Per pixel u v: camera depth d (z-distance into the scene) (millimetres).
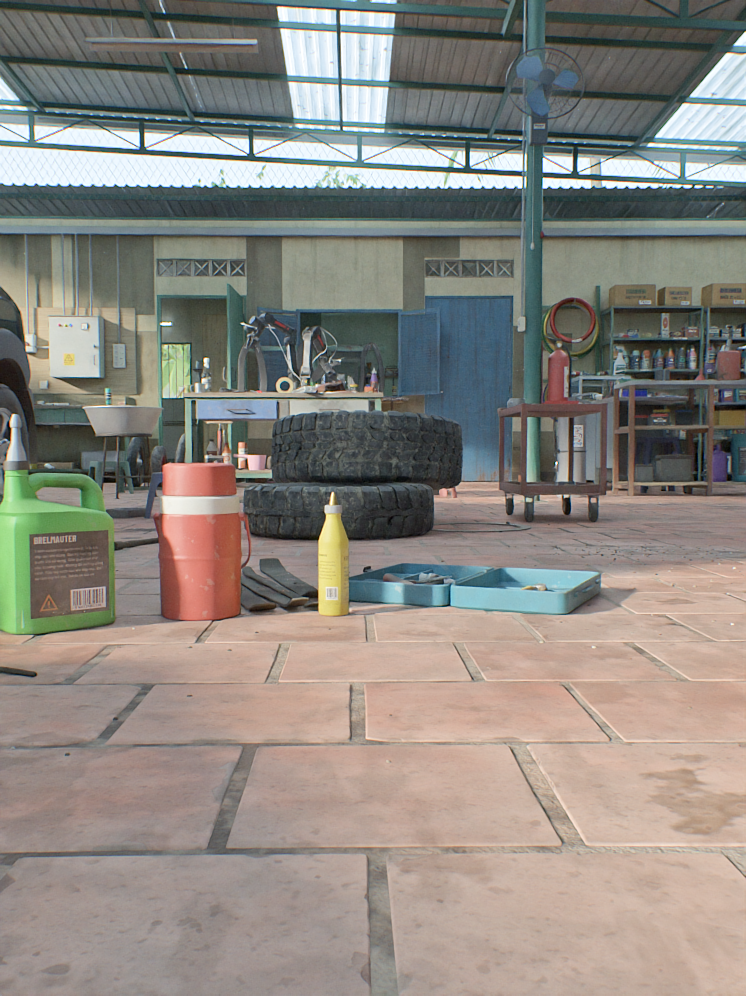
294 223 10863
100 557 1700
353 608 1906
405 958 583
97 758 967
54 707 1162
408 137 10753
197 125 10709
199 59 9454
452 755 973
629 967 574
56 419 10513
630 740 1028
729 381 7151
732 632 1650
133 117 10693
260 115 10767
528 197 6215
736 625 1718
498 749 993
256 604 1842
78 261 10845
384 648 1510
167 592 1778
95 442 10949
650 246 10943
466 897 662
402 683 1277
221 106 10578
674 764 945
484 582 2104
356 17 8493
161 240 10848
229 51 7365
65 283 10855
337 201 11260
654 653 1476
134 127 11044
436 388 10639
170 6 8483
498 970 570
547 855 731
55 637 1610
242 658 1437
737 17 8021
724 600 2013
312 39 8900
